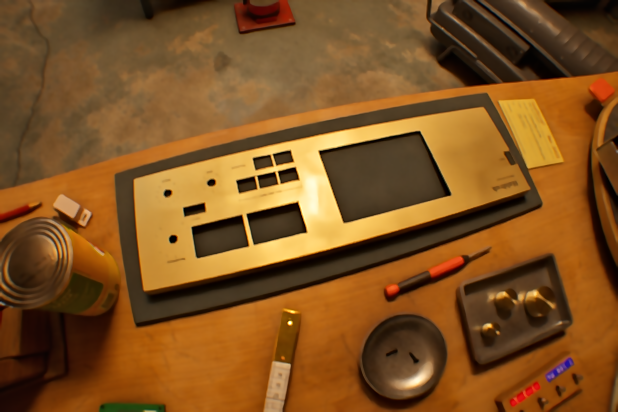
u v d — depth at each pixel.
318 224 0.362
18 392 0.286
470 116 0.442
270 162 0.397
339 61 1.555
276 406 0.293
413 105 0.443
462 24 1.375
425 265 0.375
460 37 1.415
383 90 1.515
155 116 1.377
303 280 0.353
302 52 1.557
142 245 0.338
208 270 0.333
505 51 1.310
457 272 0.375
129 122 1.358
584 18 1.974
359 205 0.387
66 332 0.309
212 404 0.303
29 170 1.236
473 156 0.412
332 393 0.319
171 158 0.388
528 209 0.406
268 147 0.400
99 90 1.407
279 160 0.398
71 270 0.243
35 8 1.576
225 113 1.406
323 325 0.344
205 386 0.309
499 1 1.235
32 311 0.282
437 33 1.501
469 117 0.441
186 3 1.646
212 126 1.380
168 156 0.395
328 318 0.347
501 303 0.350
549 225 0.407
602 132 0.428
